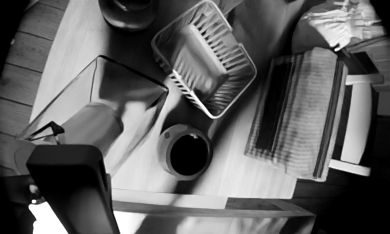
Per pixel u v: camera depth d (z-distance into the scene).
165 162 0.309
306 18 0.468
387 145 2.637
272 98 0.419
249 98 0.453
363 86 0.600
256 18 0.445
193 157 0.374
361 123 0.589
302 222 0.622
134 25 0.271
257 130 0.436
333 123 0.367
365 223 3.274
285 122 0.370
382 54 1.919
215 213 0.463
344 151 0.617
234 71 0.426
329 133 0.361
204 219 0.423
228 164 0.439
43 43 0.803
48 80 0.265
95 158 0.053
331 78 0.352
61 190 0.051
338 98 0.371
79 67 0.285
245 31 0.432
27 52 0.771
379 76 0.552
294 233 0.606
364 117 0.584
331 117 0.360
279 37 0.487
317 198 2.042
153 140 0.351
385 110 2.722
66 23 0.268
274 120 0.397
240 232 0.480
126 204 0.373
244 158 0.461
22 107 0.785
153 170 0.356
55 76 0.269
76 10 0.273
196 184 0.403
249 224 0.493
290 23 0.506
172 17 0.349
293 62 0.393
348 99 2.220
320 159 0.353
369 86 0.582
